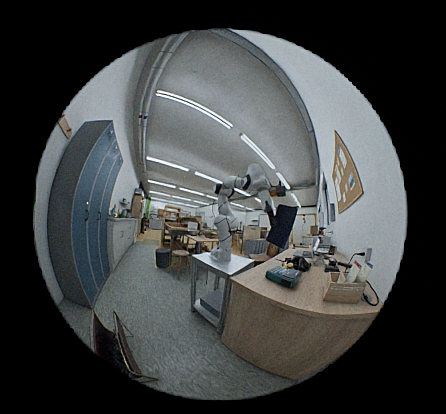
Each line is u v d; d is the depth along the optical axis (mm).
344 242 473
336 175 601
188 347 246
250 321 282
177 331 397
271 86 448
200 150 2361
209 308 647
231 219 809
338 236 700
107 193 737
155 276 1233
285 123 1100
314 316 97
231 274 523
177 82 454
